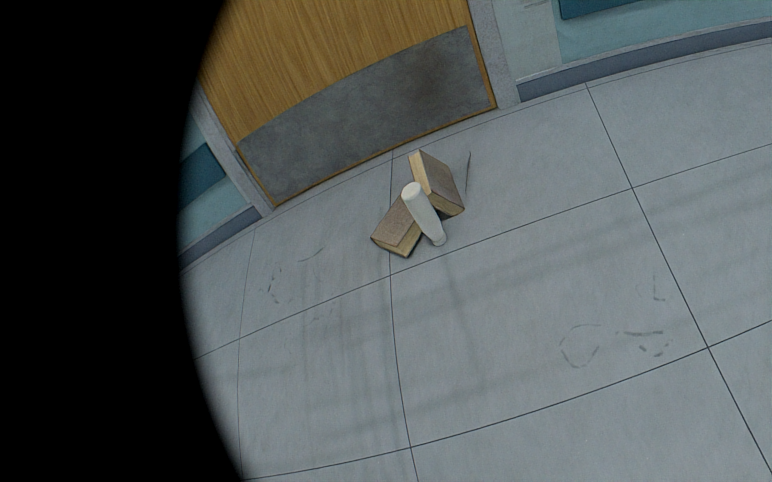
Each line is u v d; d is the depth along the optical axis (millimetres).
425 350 915
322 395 811
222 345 825
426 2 1027
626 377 908
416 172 1091
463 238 1100
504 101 1373
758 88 1449
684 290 1028
